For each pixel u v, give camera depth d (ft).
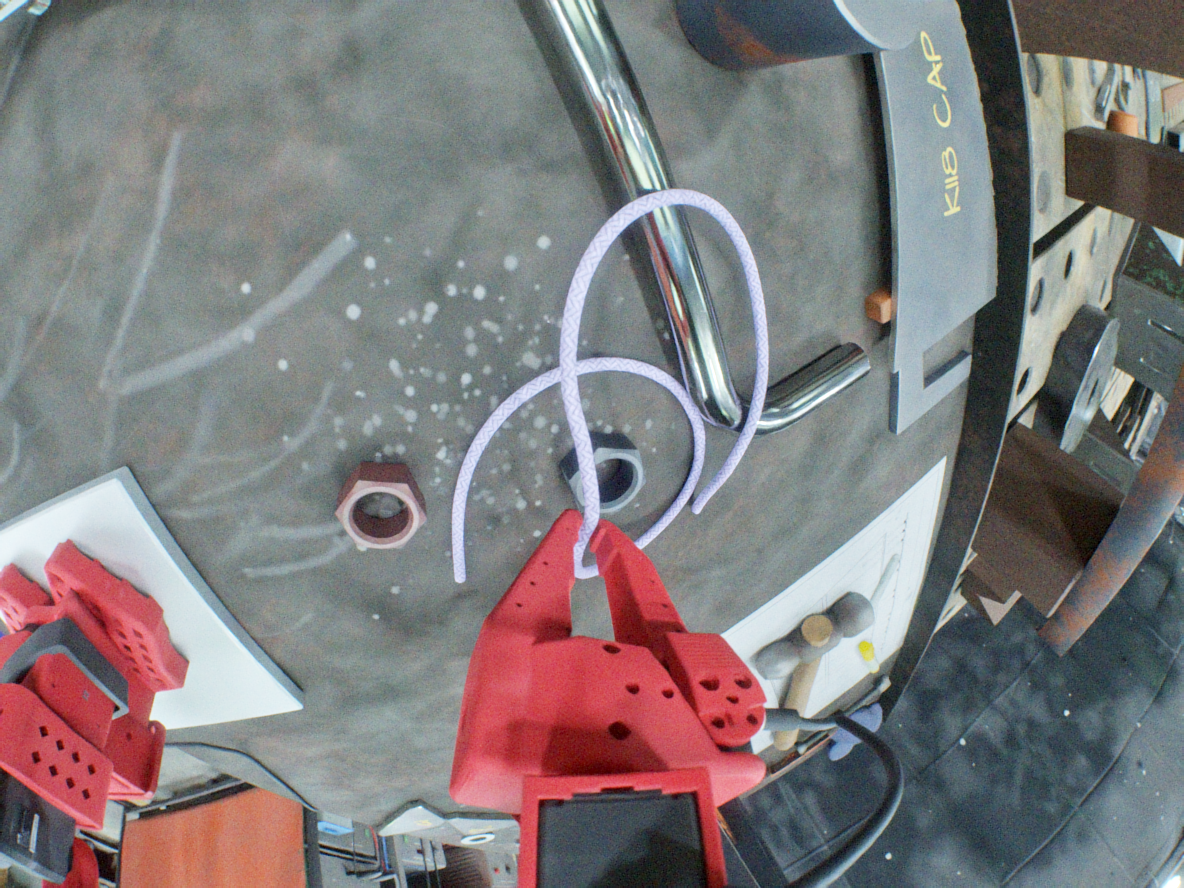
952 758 2.439
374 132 0.366
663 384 0.612
